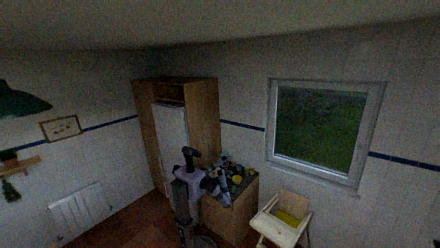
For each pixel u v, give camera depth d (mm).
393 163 1482
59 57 2130
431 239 1482
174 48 2733
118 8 598
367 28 1338
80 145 2450
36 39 1230
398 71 1305
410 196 1480
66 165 2370
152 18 762
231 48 2116
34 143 2100
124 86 2759
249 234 2530
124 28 955
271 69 1892
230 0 571
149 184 3438
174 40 1695
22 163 1975
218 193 1626
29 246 2244
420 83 1257
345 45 1447
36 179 2172
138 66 2870
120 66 2662
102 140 2654
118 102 2733
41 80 2050
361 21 1115
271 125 2162
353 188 1803
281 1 608
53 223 2382
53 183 2302
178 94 2308
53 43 1480
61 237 2412
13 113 937
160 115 2302
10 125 1937
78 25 833
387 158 1496
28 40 1266
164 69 3044
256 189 2451
